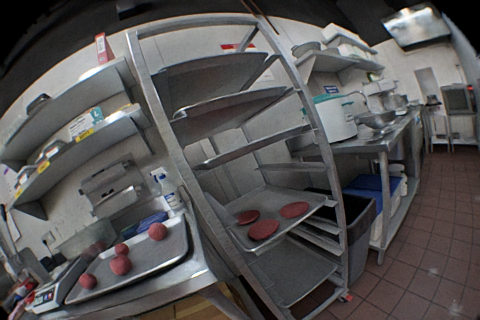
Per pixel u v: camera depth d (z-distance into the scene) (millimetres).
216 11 718
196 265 263
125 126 571
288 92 369
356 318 498
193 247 335
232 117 482
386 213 603
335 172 437
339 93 1272
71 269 296
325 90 1184
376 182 964
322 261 661
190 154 863
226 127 644
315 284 555
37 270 245
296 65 920
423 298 320
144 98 712
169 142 268
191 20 225
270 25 884
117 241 616
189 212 627
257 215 586
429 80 1014
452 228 470
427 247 557
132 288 232
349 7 1149
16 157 284
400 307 384
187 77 315
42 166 332
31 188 330
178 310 589
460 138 872
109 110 641
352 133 751
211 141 771
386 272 648
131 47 194
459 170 733
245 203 790
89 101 522
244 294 817
